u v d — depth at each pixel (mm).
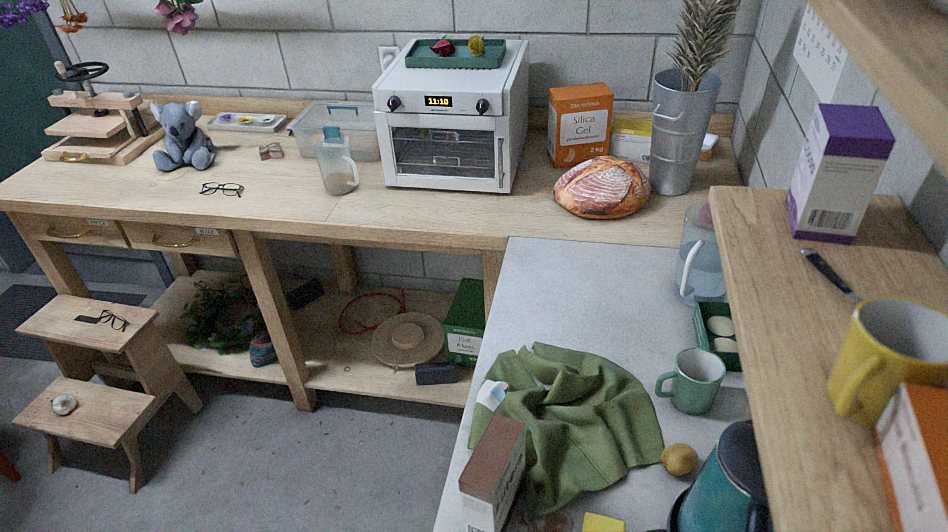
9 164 2773
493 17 1788
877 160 661
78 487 2030
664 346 1182
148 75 2151
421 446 2086
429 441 2100
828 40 1112
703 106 1435
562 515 918
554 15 1751
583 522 880
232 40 2002
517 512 926
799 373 579
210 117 2171
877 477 491
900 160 819
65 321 1940
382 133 1596
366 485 1978
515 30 1799
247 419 2216
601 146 1734
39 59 2382
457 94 1486
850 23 417
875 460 503
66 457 2127
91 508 1966
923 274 682
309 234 1619
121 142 1950
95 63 1943
